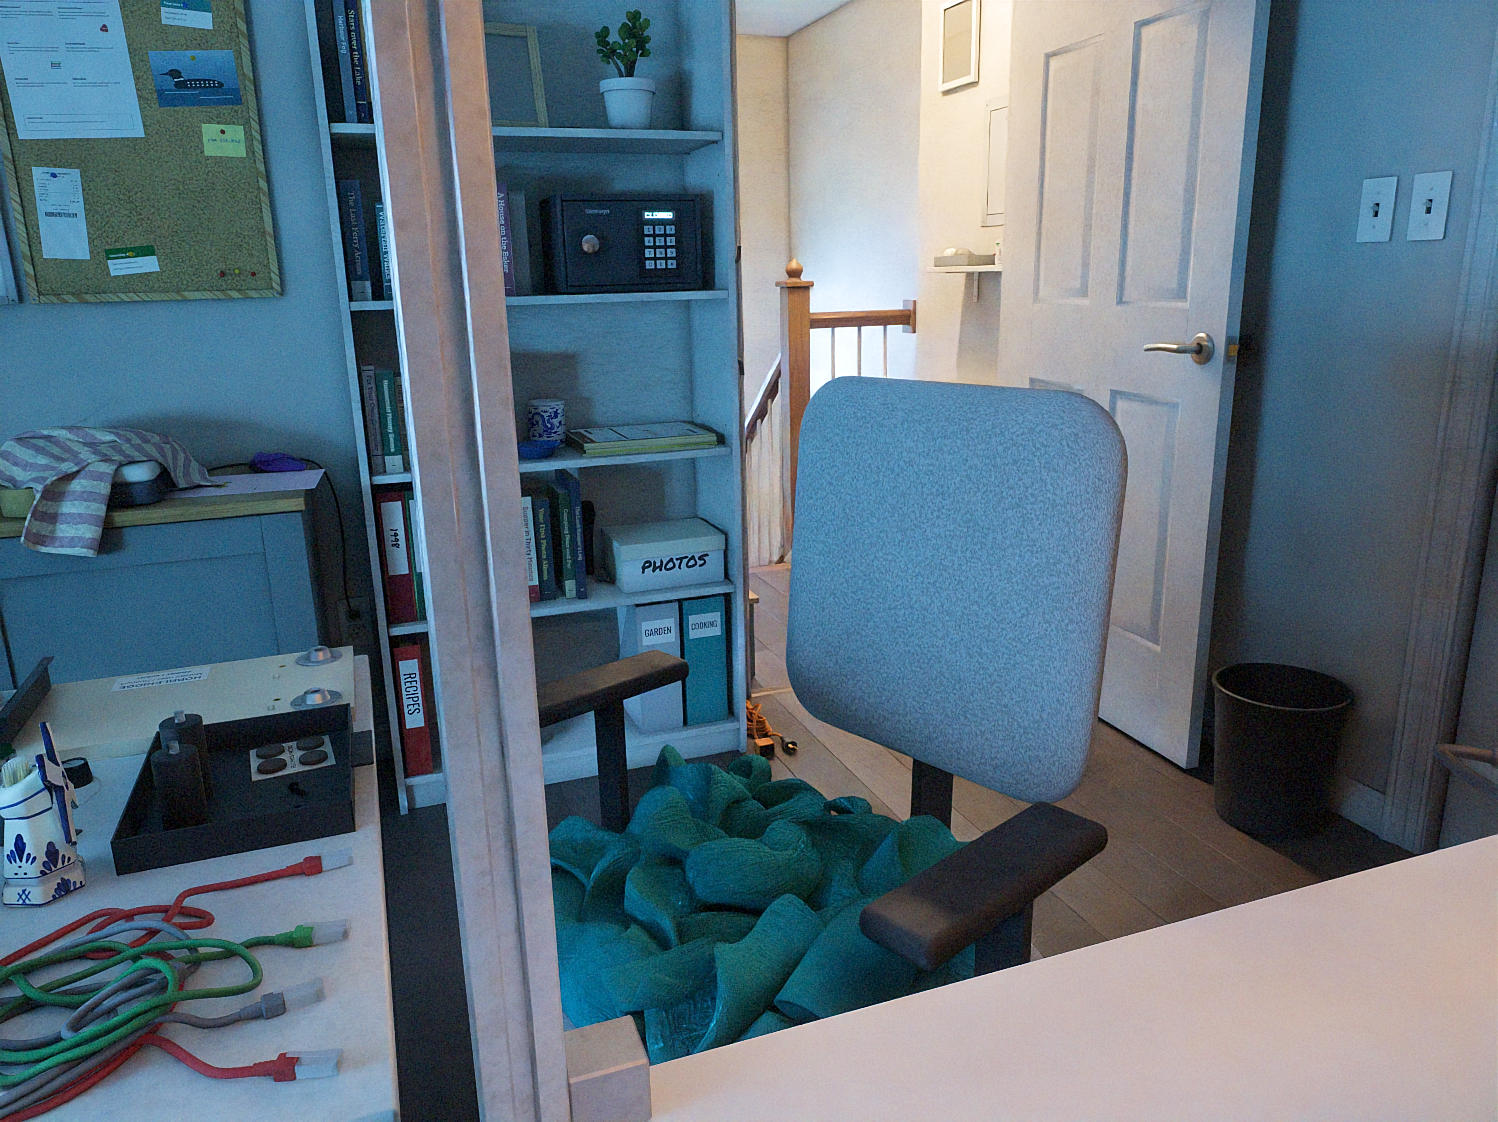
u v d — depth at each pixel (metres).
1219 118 2.082
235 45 2.105
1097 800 2.267
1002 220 3.496
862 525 1.193
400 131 0.378
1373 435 2.029
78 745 0.954
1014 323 2.839
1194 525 2.265
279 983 0.647
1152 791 2.300
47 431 1.929
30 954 0.682
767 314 6.510
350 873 0.766
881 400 1.159
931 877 0.796
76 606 1.851
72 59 2.019
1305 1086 0.531
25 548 1.797
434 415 0.404
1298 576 2.230
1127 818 2.191
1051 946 1.785
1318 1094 0.526
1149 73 2.257
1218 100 2.080
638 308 2.494
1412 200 1.898
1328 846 2.068
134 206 2.110
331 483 2.316
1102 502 0.979
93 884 0.760
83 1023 0.599
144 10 2.041
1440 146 1.845
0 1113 0.537
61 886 0.741
